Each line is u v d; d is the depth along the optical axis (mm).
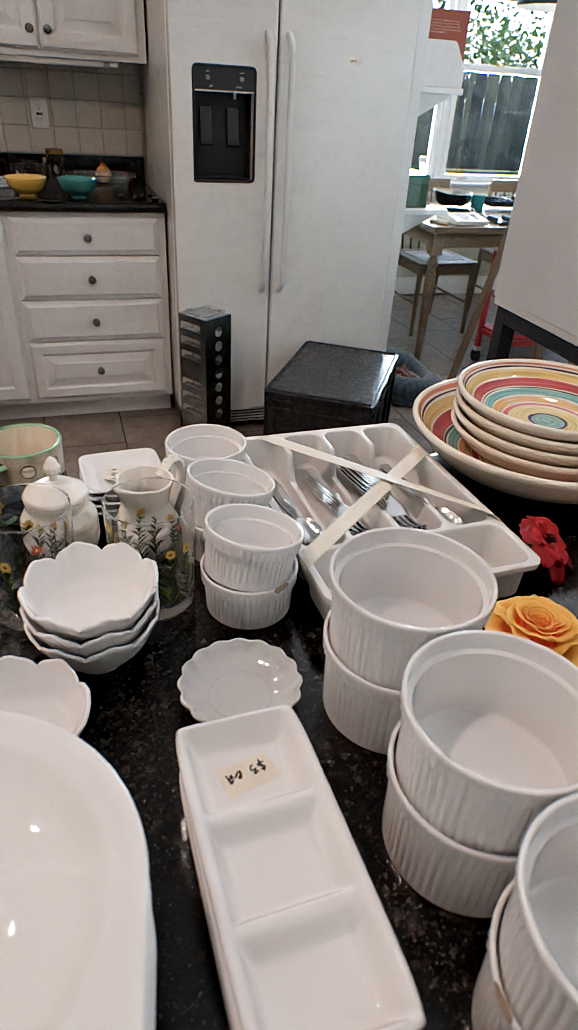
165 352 2997
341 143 2543
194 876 423
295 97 2413
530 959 289
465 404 832
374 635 451
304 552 641
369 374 2567
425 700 442
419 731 363
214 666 562
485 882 389
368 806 472
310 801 408
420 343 3903
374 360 2703
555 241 1808
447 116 4708
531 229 1895
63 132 2947
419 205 2888
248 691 547
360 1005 329
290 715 454
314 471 824
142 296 2826
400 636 438
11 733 367
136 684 553
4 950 305
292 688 542
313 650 599
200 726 440
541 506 835
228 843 392
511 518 807
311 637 613
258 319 2813
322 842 395
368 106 2502
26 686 504
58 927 305
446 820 375
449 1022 365
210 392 2696
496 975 319
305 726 527
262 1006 324
